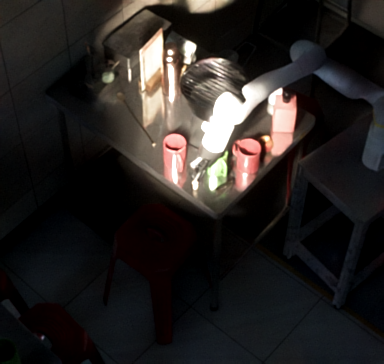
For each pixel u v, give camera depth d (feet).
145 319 11.261
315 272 11.314
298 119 10.198
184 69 10.532
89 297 11.463
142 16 11.018
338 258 11.876
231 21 13.460
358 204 9.795
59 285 11.576
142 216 10.502
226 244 12.018
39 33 9.835
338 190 9.921
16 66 9.837
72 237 12.073
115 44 10.677
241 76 9.770
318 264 11.277
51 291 11.515
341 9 14.733
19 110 10.363
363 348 10.991
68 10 10.028
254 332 11.149
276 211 12.380
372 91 9.276
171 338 10.983
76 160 12.086
